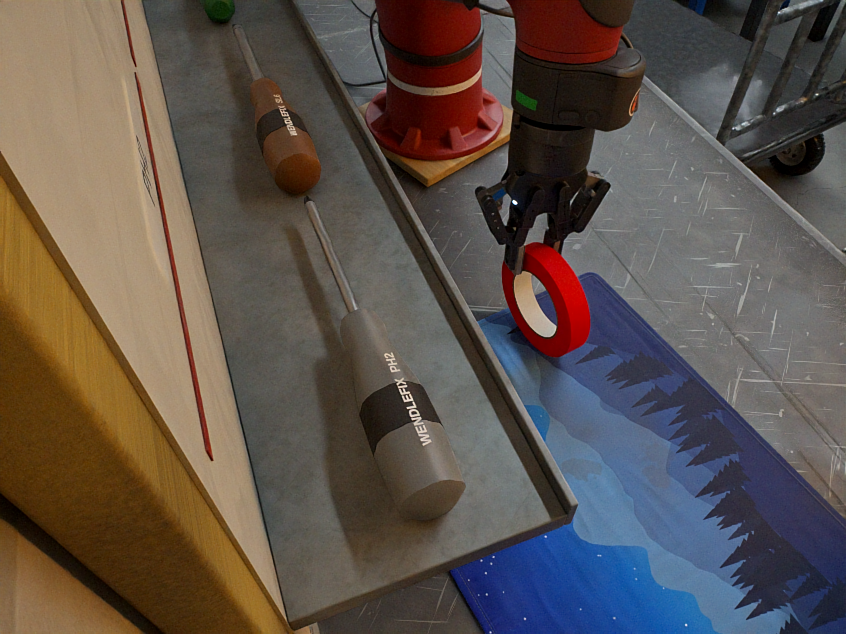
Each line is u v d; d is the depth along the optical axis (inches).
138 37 15.61
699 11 114.74
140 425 4.77
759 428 26.84
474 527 10.69
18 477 4.00
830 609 22.29
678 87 85.59
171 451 5.57
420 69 34.76
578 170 23.42
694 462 25.82
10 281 3.11
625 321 30.37
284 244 14.95
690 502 24.79
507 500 10.97
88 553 4.91
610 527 24.24
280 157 15.26
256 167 16.75
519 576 23.20
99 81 7.38
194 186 16.32
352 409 12.15
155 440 5.10
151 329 6.00
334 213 15.58
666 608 22.42
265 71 19.65
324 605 9.97
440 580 23.28
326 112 18.23
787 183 90.80
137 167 8.40
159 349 6.09
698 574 23.11
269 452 11.63
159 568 5.47
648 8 99.28
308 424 11.97
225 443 8.88
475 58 35.51
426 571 10.32
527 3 19.98
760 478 25.34
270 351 13.04
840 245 83.03
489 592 22.87
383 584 10.15
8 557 4.24
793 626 21.98
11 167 3.43
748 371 28.62
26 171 3.67
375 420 10.83
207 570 5.84
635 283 31.99
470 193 36.48
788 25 118.21
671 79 86.82
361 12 50.04
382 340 12.01
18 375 3.41
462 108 36.91
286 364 12.83
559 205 25.13
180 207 13.03
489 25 48.37
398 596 22.96
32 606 4.36
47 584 4.67
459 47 34.22
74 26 6.80
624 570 23.25
